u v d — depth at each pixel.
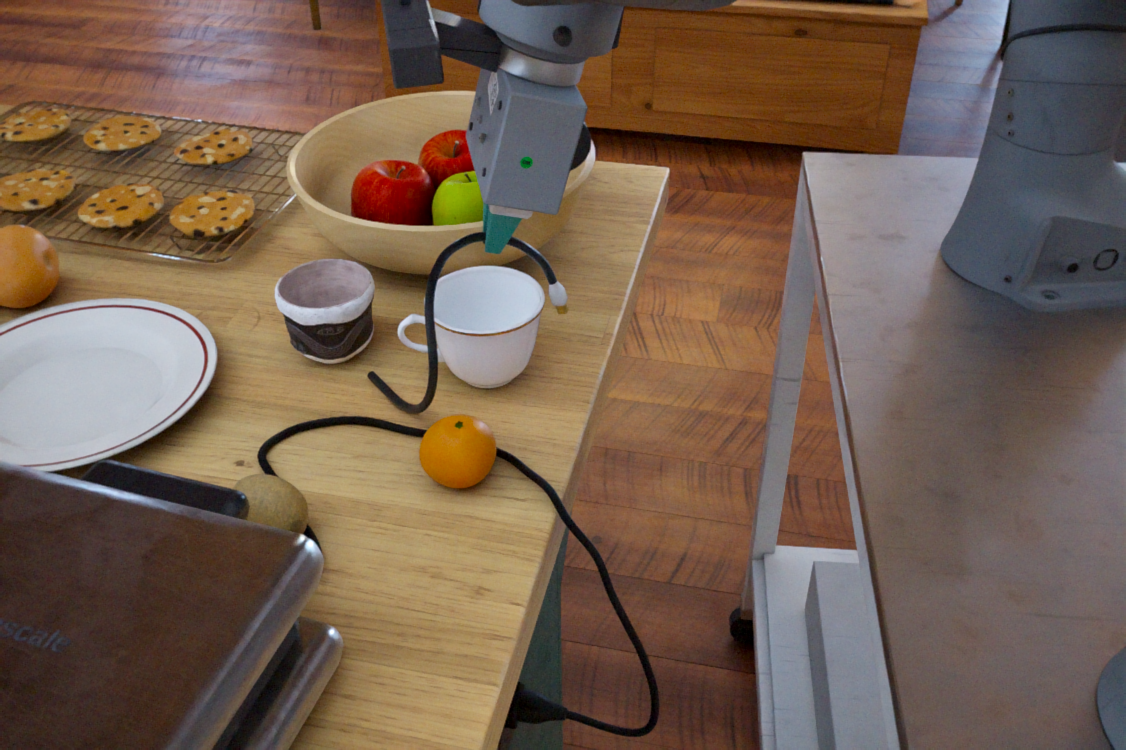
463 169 0.988
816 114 3.032
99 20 4.138
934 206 1.184
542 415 0.813
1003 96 0.986
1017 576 0.764
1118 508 0.816
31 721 0.474
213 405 0.826
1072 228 1.000
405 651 0.642
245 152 1.112
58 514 0.574
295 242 1.016
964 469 0.851
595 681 1.731
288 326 0.838
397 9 0.690
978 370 0.952
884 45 2.880
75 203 1.050
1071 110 0.945
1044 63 0.938
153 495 0.605
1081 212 0.995
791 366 1.437
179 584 0.535
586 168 0.940
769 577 1.610
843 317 1.018
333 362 0.864
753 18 2.919
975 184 1.048
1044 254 1.015
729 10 2.891
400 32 0.654
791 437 1.509
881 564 0.774
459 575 0.689
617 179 1.110
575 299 0.936
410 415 0.815
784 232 2.837
